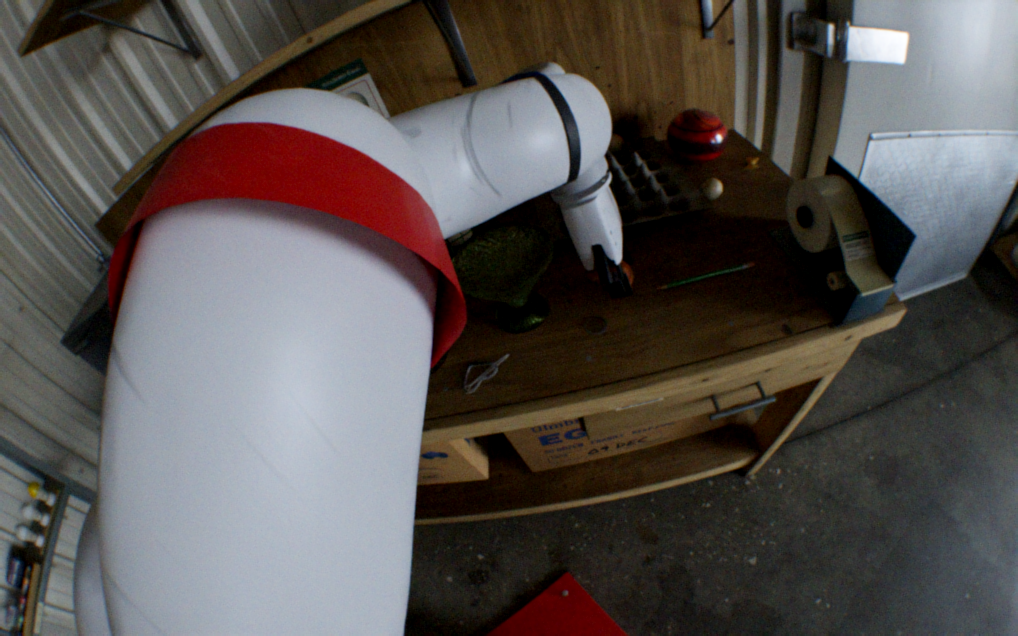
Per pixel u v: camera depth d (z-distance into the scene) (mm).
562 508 1079
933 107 497
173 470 51
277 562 60
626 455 1025
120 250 55
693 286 511
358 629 71
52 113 490
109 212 744
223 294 61
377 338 86
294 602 60
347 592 71
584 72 660
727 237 547
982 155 543
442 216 201
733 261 515
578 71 659
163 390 52
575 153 228
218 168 57
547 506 1043
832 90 578
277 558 60
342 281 79
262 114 72
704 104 700
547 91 210
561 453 981
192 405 55
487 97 199
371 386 83
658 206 611
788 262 481
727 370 430
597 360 487
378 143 92
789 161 792
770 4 520
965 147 547
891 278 340
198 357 57
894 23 381
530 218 719
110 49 451
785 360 427
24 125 465
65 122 527
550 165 222
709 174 658
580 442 935
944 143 562
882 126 581
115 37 429
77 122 543
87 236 787
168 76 554
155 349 53
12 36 272
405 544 92
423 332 102
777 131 731
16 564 487
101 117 564
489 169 208
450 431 499
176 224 58
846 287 376
